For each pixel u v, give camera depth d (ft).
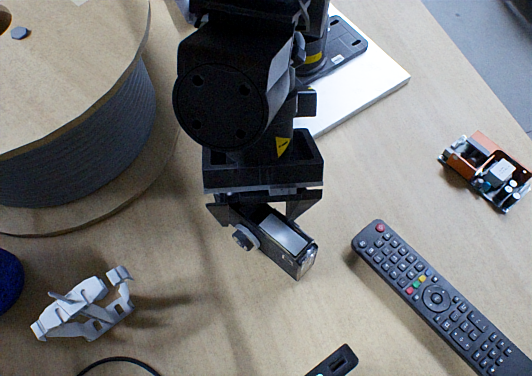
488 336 1.414
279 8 0.927
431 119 1.884
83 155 1.492
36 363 1.456
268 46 0.852
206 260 1.610
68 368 1.448
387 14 2.170
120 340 1.486
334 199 1.717
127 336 1.492
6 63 1.305
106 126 1.489
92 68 1.293
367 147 1.824
